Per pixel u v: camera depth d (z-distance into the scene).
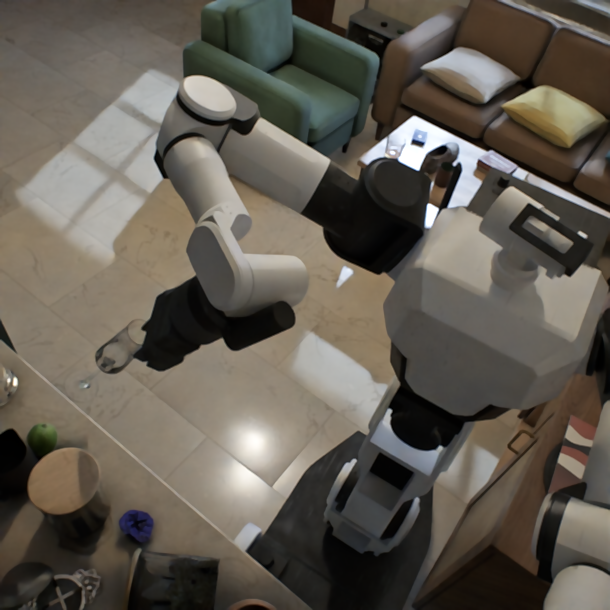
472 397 0.833
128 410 2.066
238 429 2.074
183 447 2.002
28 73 3.373
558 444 1.295
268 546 1.623
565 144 2.675
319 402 2.189
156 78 3.512
